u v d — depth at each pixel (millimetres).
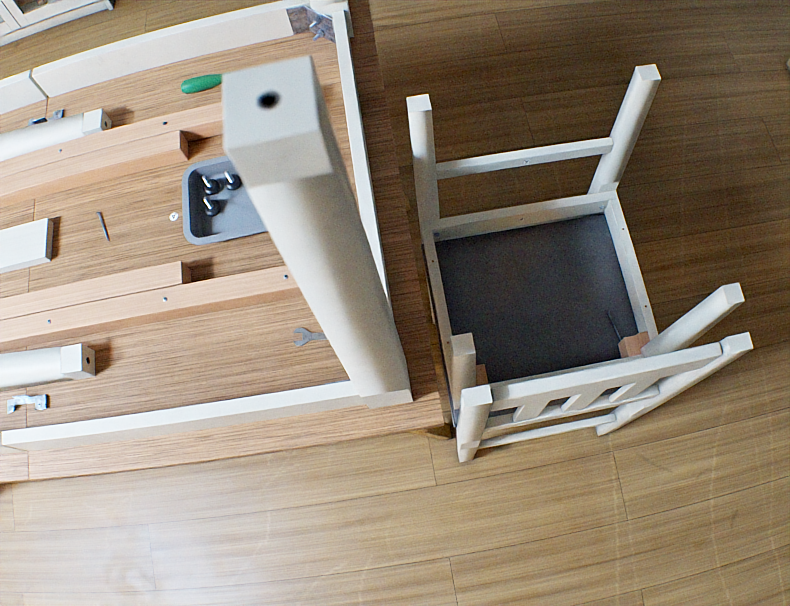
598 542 1600
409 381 972
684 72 2066
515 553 1604
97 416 981
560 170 1958
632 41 2117
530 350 1290
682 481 1637
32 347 1026
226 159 1083
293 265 431
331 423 962
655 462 1659
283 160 312
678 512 1610
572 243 1362
